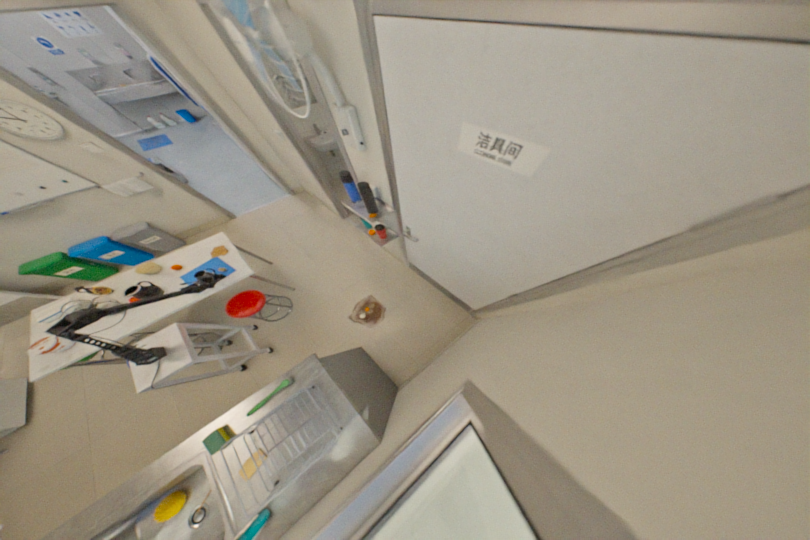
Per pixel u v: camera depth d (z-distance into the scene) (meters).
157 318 1.345
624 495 0.215
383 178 1.053
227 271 1.548
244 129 2.189
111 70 3.961
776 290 0.292
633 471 0.226
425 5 0.384
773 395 0.204
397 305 2.056
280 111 1.461
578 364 0.440
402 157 0.800
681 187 0.336
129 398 1.657
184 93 3.539
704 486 0.184
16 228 1.775
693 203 0.341
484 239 0.843
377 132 0.790
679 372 0.285
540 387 0.459
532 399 0.443
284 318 2.011
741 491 0.169
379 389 1.307
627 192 0.391
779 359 0.225
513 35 0.335
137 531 0.813
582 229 0.512
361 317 1.966
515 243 0.728
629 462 0.236
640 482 0.215
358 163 1.121
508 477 0.382
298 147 1.735
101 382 1.730
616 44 0.275
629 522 0.196
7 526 1.277
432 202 0.901
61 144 1.588
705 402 0.236
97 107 4.185
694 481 0.191
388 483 0.594
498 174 0.558
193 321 2.021
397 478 0.599
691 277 0.428
